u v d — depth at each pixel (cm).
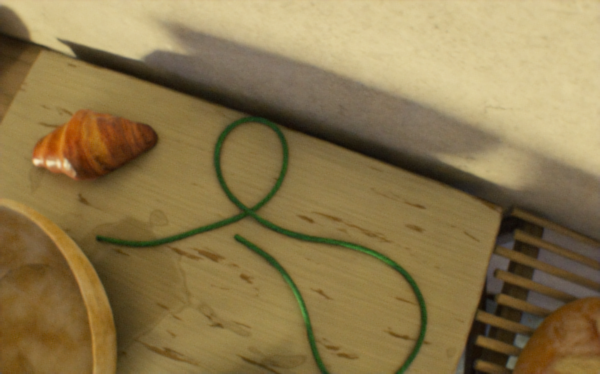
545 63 24.0
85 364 39.3
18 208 32.7
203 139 45.9
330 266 42.4
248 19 32.6
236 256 42.7
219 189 44.5
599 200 37.4
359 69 34.0
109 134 42.0
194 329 40.9
